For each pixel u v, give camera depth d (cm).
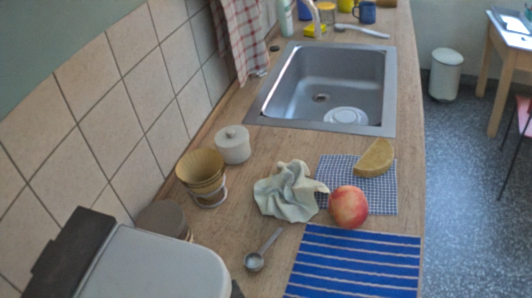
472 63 249.1
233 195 84.9
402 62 122.2
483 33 228.0
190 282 34.3
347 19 157.8
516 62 171.1
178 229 62.8
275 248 72.2
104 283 34.7
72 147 56.1
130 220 74.5
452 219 171.7
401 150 88.5
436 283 146.5
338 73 144.2
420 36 251.6
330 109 134.0
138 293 33.6
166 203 68.0
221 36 100.1
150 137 79.4
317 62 143.7
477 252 153.3
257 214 79.6
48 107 49.5
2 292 39.6
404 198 76.9
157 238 39.0
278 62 131.2
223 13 98.7
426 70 269.8
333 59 140.4
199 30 93.9
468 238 160.7
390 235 70.2
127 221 73.5
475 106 240.5
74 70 54.0
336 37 143.2
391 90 108.9
